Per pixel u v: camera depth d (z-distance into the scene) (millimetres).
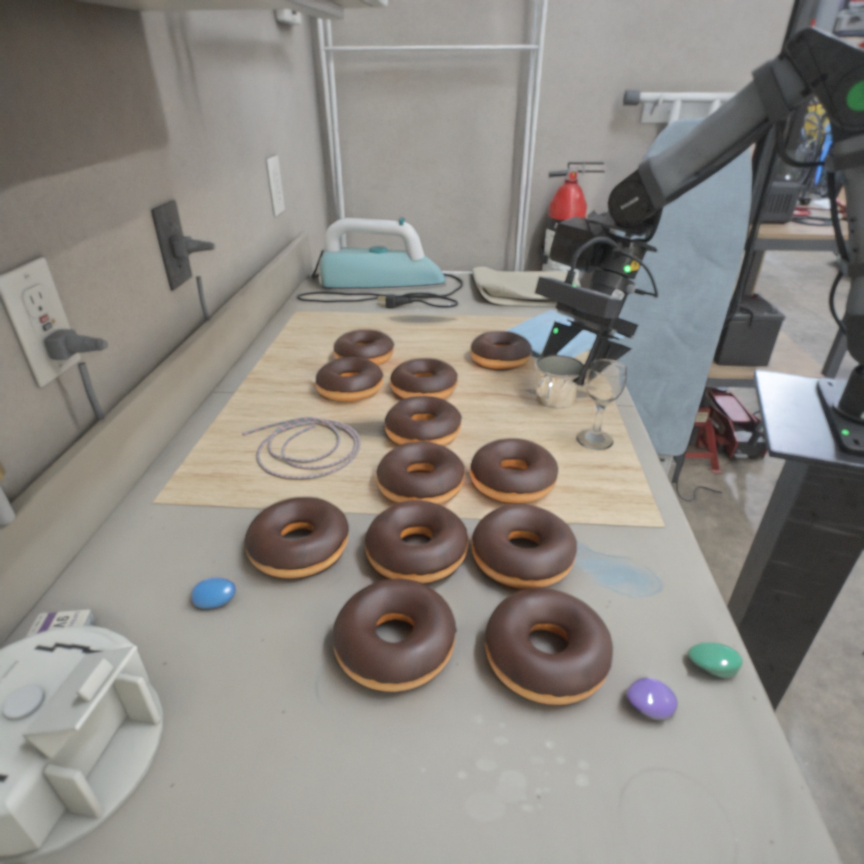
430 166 1638
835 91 582
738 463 2296
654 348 1729
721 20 1412
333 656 491
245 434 782
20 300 555
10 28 538
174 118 834
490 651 465
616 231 1555
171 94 824
